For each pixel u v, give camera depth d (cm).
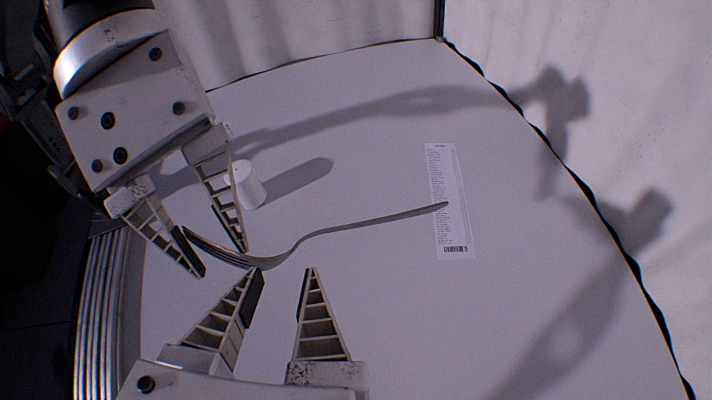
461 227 42.9
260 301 38.8
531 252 39.1
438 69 69.3
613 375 25.8
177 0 51.1
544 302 34.4
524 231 41.3
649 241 30.9
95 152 9.3
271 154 55.6
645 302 30.4
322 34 73.2
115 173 10.0
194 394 5.8
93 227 45.1
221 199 50.3
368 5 69.3
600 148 38.7
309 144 56.1
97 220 45.5
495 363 30.9
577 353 29.2
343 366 8.3
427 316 35.9
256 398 6.0
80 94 8.3
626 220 35.6
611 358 27.3
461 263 39.7
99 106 8.9
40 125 23.9
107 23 7.2
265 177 52.2
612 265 35.4
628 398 23.1
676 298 25.5
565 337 30.9
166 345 8.4
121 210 11.4
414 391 30.3
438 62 71.6
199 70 69.9
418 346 33.7
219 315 10.5
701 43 14.7
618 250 36.6
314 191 49.3
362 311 37.1
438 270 39.5
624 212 35.6
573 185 45.3
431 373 31.4
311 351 9.9
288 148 56.1
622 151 34.2
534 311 34.0
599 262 36.2
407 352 33.4
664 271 27.5
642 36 22.5
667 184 26.0
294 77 72.5
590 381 26.3
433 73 68.2
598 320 31.1
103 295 37.2
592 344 29.3
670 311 26.8
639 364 25.3
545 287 35.7
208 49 65.0
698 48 15.3
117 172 10.0
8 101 14.8
